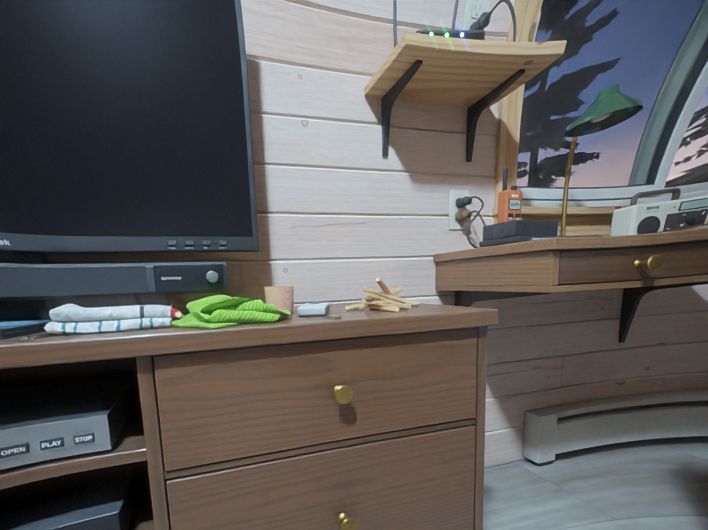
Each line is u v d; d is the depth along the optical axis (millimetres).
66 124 723
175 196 791
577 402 1406
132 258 897
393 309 701
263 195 970
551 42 914
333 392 614
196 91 778
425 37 820
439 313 643
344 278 1068
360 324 597
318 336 578
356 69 1001
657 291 1452
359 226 1061
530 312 1291
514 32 964
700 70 1425
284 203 989
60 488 625
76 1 718
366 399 634
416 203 1106
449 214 1139
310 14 950
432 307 769
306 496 623
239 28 790
